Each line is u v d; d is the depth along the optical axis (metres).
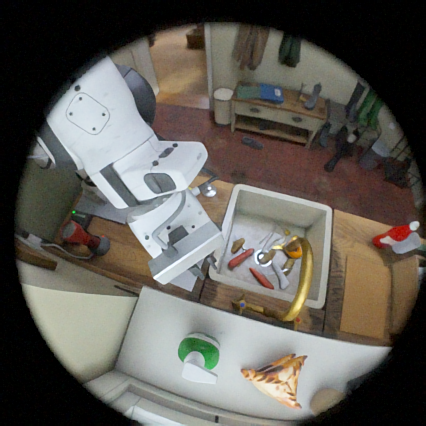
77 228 0.566
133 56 1.741
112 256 0.730
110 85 0.136
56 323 0.196
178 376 0.355
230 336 0.384
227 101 1.929
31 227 0.635
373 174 1.973
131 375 0.353
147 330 0.389
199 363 0.254
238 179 1.938
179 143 0.195
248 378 0.339
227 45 1.570
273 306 0.659
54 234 0.764
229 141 2.143
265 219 1.042
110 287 0.412
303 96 1.771
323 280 0.699
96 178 0.172
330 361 0.358
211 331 0.388
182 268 0.209
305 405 0.325
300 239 0.428
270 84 1.842
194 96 2.481
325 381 0.343
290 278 0.922
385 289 0.659
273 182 1.922
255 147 2.068
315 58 1.438
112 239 0.757
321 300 0.671
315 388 0.339
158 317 0.399
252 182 1.926
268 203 0.898
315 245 0.838
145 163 0.170
